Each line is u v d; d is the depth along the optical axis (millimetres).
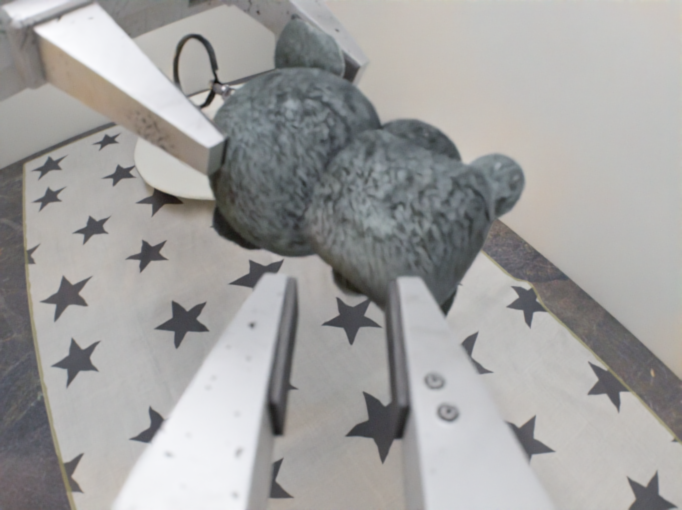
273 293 89
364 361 409
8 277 474
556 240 475
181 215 545
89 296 456
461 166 108
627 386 384
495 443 61
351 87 127
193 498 52
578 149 400
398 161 111
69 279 472
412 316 85
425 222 100
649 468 327
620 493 315
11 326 425
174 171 542
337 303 455
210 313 444
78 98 114
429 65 528
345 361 409
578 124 387
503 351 415
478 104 489
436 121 566
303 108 113
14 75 119
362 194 108
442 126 560
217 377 70
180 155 113
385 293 109
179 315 440
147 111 104
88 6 106
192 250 504
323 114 114
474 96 489
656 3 268
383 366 403
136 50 107
